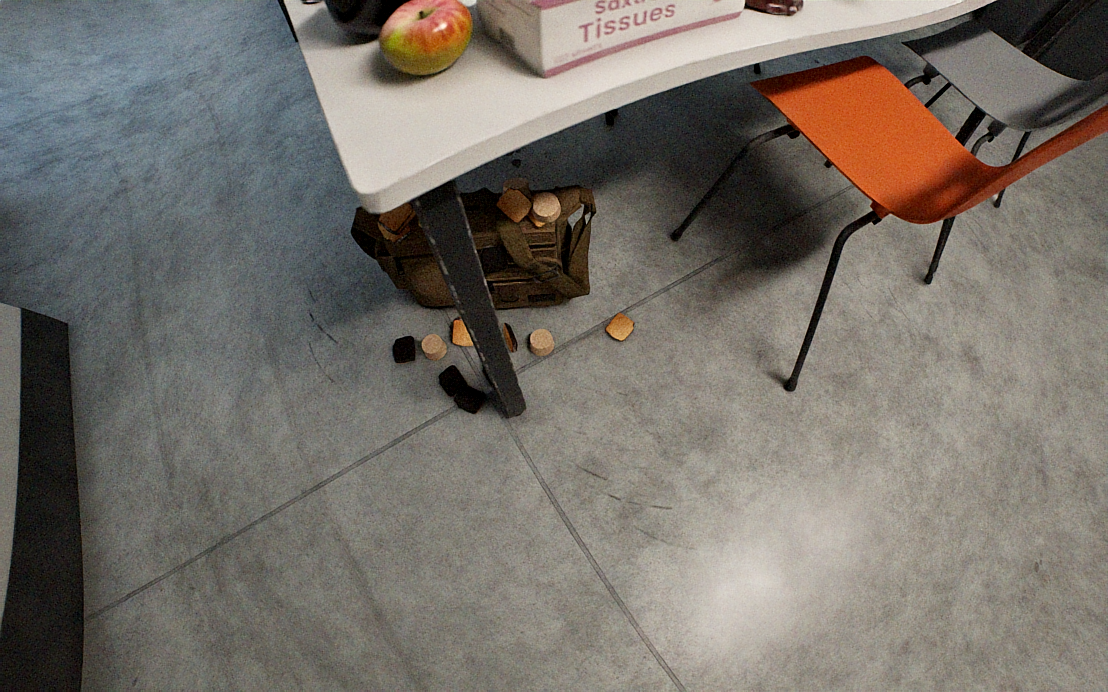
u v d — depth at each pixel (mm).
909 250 1210
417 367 1074
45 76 1610
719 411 1040
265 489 958
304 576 889
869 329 1115
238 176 1324
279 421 1020
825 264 1182
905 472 979
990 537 902
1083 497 928
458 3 351
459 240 497
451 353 1087
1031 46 1002
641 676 834
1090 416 1014
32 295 1158
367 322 1115
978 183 716
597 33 365
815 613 871
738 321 1119
